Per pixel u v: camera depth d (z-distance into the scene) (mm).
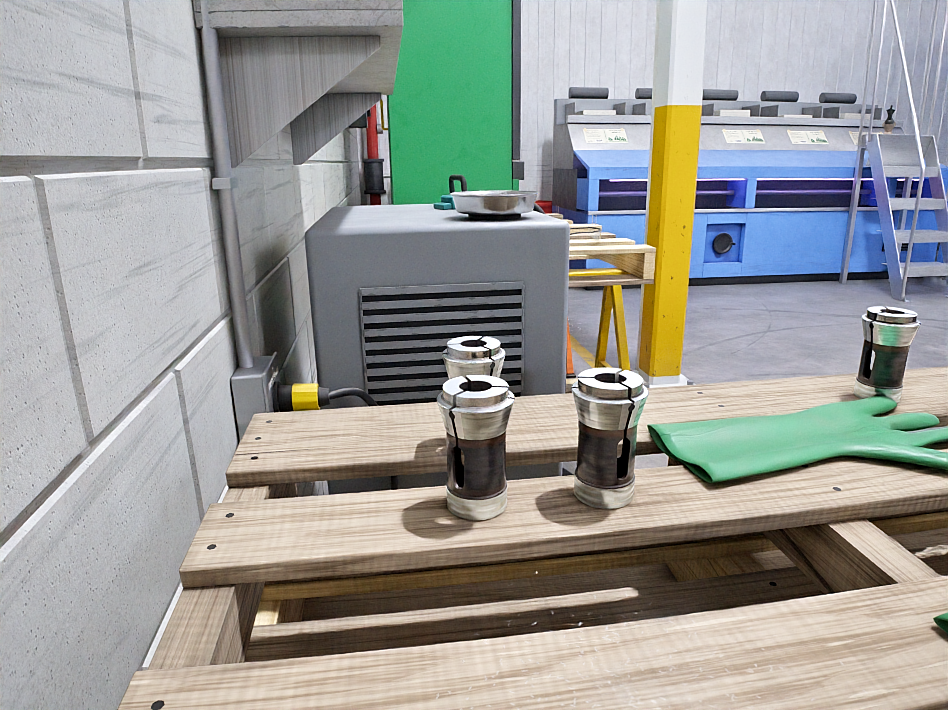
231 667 331
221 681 322
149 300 576
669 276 2663
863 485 503
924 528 670
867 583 437
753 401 686
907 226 5075
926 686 305
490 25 3167
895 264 4478
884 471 525
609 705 305
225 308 848
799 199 5194
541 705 306
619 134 5067
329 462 564
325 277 958
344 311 978
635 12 5732
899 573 417
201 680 322
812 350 3329
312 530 459
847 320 3929
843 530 470
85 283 452
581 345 3487
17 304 363
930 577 411
